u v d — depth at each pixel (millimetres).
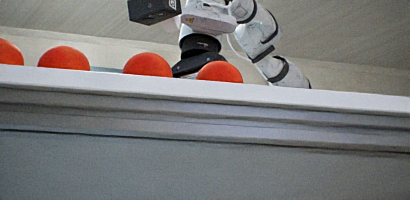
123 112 405
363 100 438
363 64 3831
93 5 3043
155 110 403
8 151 561
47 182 719
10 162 609
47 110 392
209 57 643
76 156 582
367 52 3640
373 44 3523
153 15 582
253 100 415
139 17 583
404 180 708
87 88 390
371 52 3640
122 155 578
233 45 3536
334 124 434
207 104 415
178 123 400
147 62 433
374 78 3858
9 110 386
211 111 412
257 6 911
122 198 842
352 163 614
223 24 634
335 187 755
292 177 689
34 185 739
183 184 733
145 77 405
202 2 690
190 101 414
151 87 401
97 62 3358
